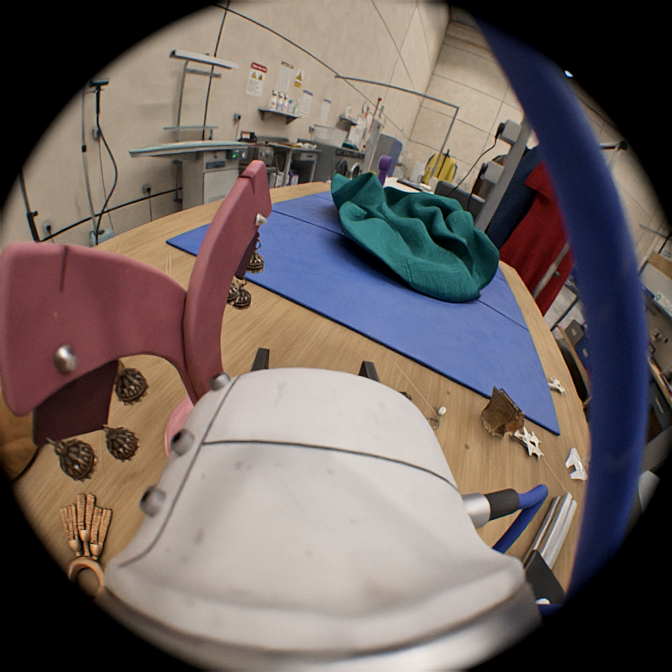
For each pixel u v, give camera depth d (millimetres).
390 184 1372
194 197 1830
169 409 145
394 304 298
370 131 5175
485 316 352
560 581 89
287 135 2910
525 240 851
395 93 5198
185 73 1091
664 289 1141
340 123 3910
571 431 223
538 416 221
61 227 1035
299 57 1948
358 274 329
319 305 258
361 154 3756
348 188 416
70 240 1161
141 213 1709
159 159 1547
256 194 78
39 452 82
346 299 279
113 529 80
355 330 248
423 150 9854
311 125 3218
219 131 1924
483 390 229
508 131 467
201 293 68
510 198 875
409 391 212
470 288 350
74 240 1197
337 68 2654
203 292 69
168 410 144
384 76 4026
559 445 202
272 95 2043
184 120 1490
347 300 278
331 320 254
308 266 312
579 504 147
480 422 204
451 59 6123
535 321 433
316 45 1956
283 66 1896
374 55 3095
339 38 2110
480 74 6090
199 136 1760
